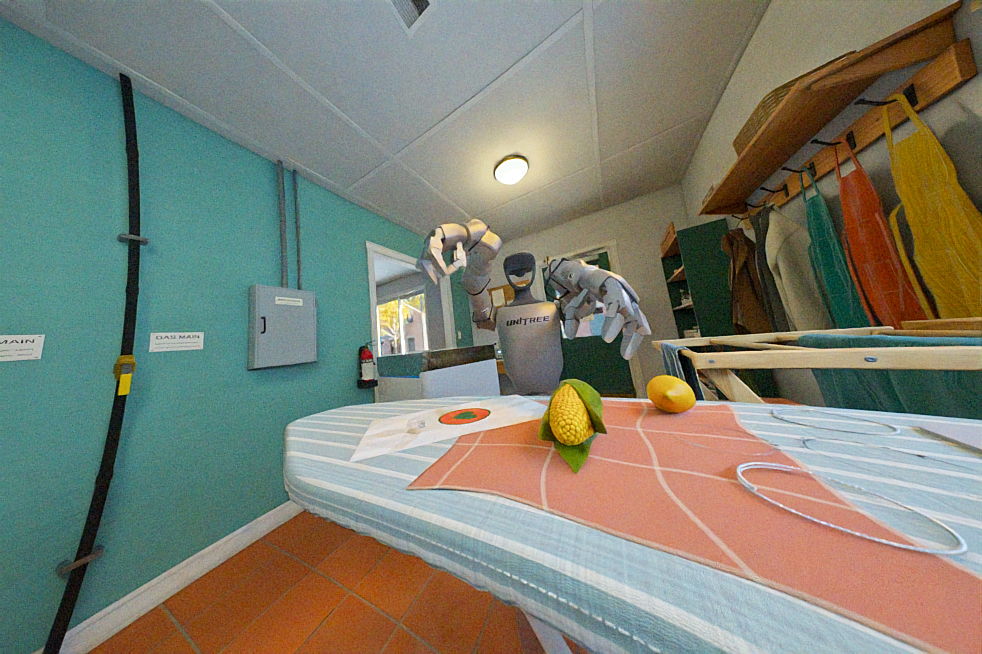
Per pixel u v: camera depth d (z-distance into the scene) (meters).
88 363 1.226
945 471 0.207
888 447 0.236
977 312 0.830
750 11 1.464
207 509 1.429
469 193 2.558
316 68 1.401
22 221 1.194
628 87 1.698
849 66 0.938
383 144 1.876
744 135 1.283
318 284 2.073
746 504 0.167
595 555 0.136
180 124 1.603
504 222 3.251
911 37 0.897
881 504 0.172
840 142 1.088
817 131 1.214
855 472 0.201
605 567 0.130
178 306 1.438
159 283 1.404
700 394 0.631
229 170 1.733
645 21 1.391
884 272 0.997
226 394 1.528
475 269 0.638
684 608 0.113
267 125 1.685
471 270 0.649
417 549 0.177
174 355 1.400
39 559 1.133
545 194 2.735
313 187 2.187
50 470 1.151
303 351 1.801
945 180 0.850
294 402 1.799
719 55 1.629
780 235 1.334
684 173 2.712
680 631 0.109
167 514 1.334
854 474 0.199
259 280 1.745
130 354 1.263
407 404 0.561
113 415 1.214
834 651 0.104
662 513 0.160
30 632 1.126
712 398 0.912
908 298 0.971
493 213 2.997
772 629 0.108
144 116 1.503
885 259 0.996
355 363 2.237
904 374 0.534
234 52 1.340
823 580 0.125
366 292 2.459
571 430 0.221
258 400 1.640
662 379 0.328
